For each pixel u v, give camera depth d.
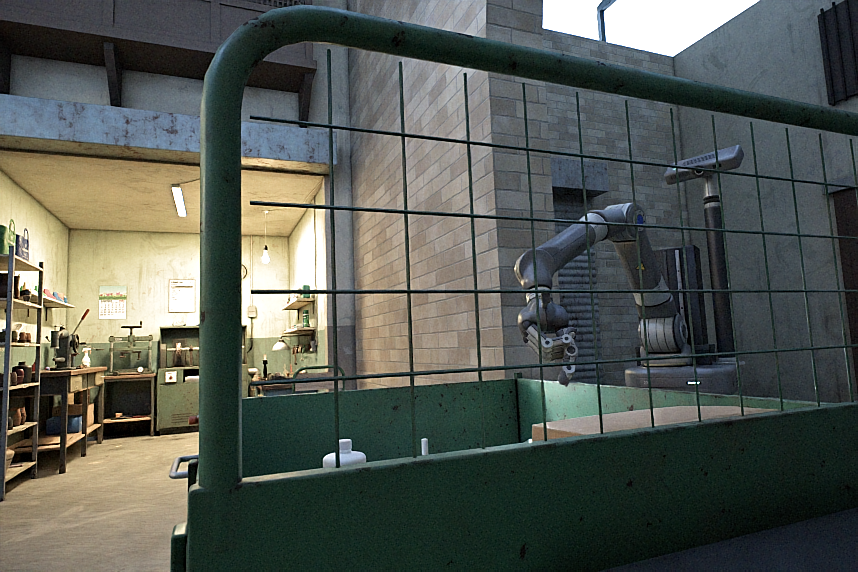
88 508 3.449
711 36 5.970
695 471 0.513
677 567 0.401
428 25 3.045
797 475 0.565
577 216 5.638
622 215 1.457
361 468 0.395
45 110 3.692
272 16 0.406
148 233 7.083
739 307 5.644
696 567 0.399
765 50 5.384
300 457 1.542
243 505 0.361
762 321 5.407
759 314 5.437
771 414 0.566
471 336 2.528
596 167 5.491
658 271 1.551
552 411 1.645
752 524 0.533
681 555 0.422
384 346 3.817
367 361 4.239
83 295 6.724
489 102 2.367
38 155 3.912
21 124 3.629
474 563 0.418
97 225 6.653
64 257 6.552
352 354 4.578
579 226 1.372
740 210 5.636
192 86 4.334
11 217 4.837
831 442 0.591
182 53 3.971
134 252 6.995
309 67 4.247
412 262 3.282
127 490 3.872
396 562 0.395
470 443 1.747
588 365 5.483
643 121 6.169
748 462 0.540
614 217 1.431
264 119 0.405
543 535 0.443
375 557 0.390
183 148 4.001
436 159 2.931
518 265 1.268
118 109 3.865
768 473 0.549
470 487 0.424
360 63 4.464
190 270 7.225
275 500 0.369
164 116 3.977
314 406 1.573
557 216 5.539
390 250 3.692
